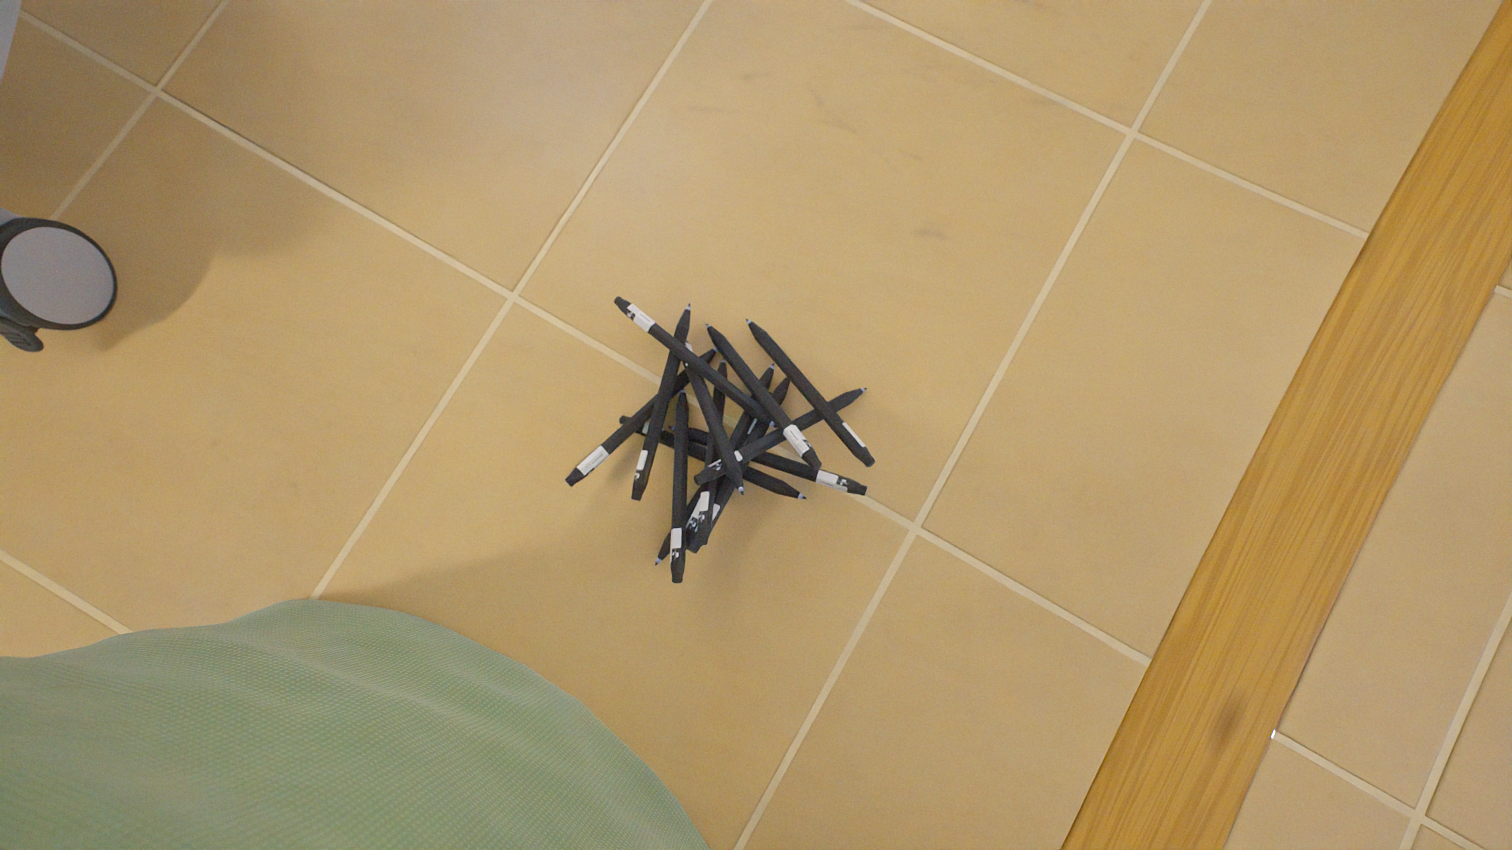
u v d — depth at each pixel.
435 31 0.533
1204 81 0.497
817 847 0.425
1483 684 0.424
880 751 0.432
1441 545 0.438
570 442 0.475
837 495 0.460
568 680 0.448
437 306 0.496
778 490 0.440
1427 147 0.480
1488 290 0.462
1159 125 0.493
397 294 0.499
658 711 0.442
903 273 0.484
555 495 0.469
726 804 0.431
